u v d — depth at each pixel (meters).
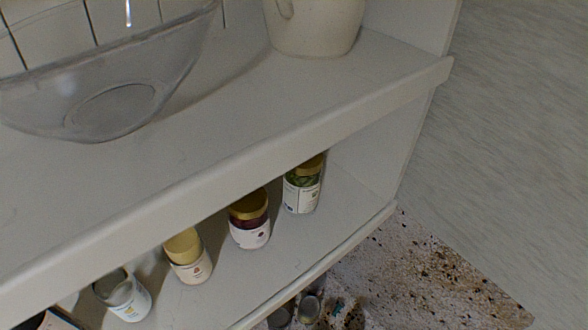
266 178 0.217
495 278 0.445
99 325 0.369
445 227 0.503
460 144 0.411
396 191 0.573
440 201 0.490
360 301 0.866
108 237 0.148
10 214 0.153
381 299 0.760
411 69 0.306
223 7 0.375
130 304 0.340
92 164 0.189
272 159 0.208
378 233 0.648
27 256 0.133
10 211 0.155
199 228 0.507
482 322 0.482
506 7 0.270
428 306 0.605
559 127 0.277
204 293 0.421
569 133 0.269
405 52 0.344
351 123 0.252
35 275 0.126
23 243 0.139
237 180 0.196
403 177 0.541
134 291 0.344
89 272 0.151
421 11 0.328
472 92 0.359
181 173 0.183
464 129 0.395
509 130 0.336
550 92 0.271
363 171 0.570
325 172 0.611
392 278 0.677
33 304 0.133
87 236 0.142
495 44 0.303
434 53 0.344
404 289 0.655
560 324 0.353
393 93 0.274
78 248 0.138
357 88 0.266
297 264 0.461
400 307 0.700
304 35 0.285
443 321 0.581
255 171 0.203
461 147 0.412
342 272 0.876
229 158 0.188
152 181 0.178
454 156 0.429
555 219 0.320
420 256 0.564
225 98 0.250
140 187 0.174
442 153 0.446
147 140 0.208
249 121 0.224
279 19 0.282
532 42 0.264
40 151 0.200
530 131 0.312
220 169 0.182
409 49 0.353
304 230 0.508
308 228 0.511
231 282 0.436
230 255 0.470
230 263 0.460
